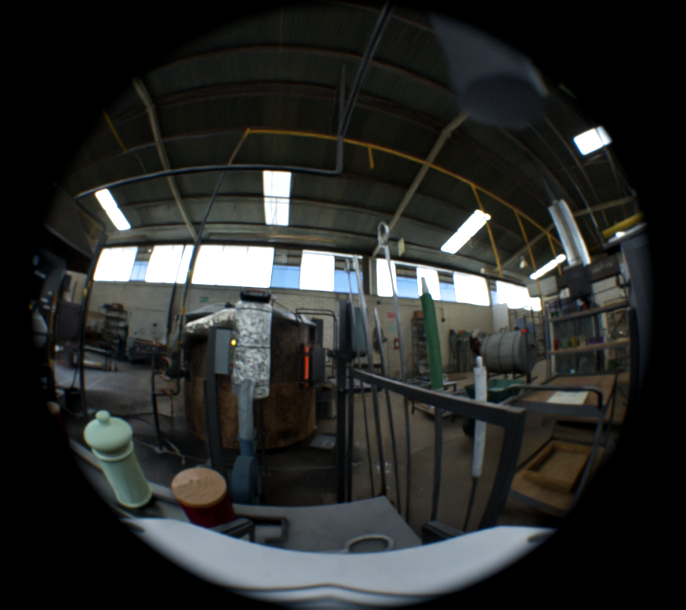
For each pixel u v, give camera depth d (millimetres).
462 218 6058
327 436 2188
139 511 116
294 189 5066
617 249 982
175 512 175
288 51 1441
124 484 129
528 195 4545
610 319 4101
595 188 2441
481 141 3292
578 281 2302
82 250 791
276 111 2939
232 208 5363
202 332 1492
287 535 213
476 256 8105
